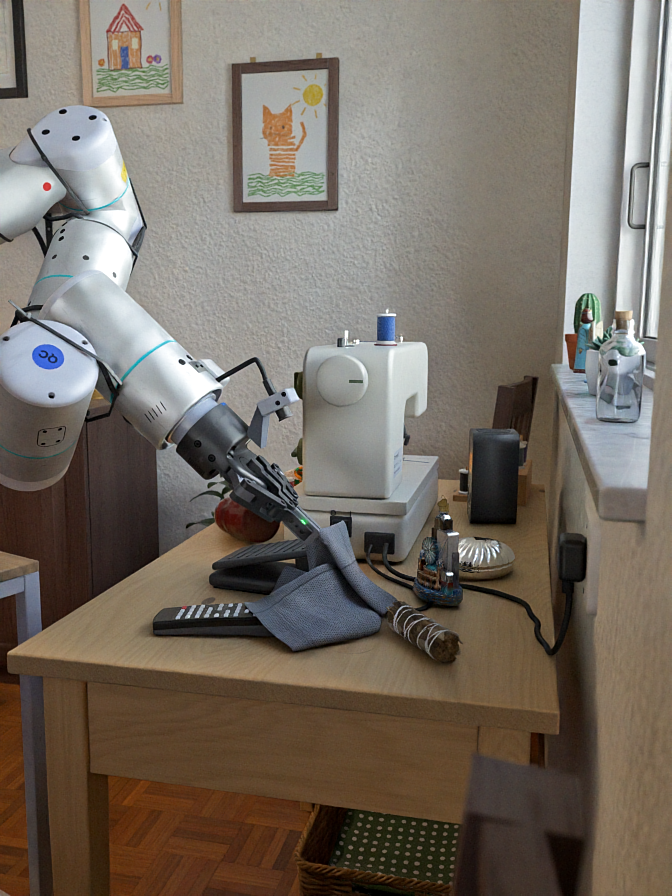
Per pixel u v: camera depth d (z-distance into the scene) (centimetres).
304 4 238.0
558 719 69.2
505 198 233.4
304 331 251.9
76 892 85.4
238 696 75.4
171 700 80.2
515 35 226.8
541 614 91.8
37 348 81.3
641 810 43.1
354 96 238.6
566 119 227.0
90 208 109.2
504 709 70.0
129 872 160.9
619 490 46.0
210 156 250.5
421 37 232.2
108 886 88.9
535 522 133.8
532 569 108.4
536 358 237.9
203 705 79.5
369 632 84.3
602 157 172.8
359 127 239.5
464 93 231.8
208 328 258.6
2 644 238.1
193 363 88.7
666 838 35.8
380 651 81.1
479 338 240.6
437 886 134.2
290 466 259.1
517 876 21.6
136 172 256.4
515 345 238.6
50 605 232.4
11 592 117.2
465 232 237.2
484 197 234.6
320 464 109.2
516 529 129.2
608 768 59.1
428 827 159.2
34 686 121.8
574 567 75.1
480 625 88.3
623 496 45.9
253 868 162.3
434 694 71.9
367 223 243.0
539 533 126.9
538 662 78.9
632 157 168.4
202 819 177.9
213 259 255.0
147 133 253.8
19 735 213.1
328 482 109.3
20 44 256.4
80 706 81.9
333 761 77.3
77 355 82.8
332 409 107.8
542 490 159.3
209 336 258.9
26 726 122.9
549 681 74.7
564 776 26.6
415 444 249.3
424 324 243.5
